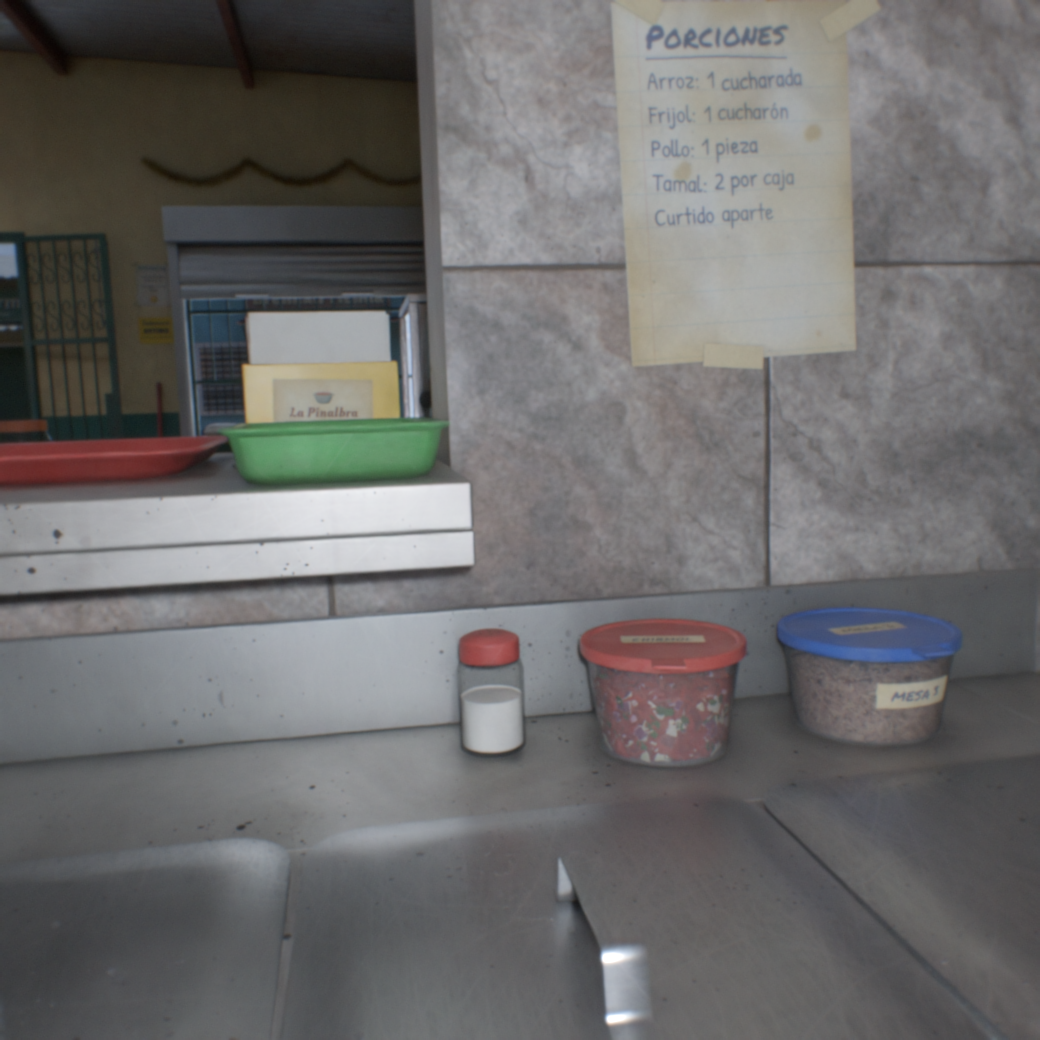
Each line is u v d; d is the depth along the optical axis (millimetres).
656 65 724
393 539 563
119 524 535
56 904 467
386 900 461
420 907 453
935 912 437
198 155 5444
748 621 771
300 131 5523
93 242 5403
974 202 782
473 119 706
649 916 439
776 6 734
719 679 653
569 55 713
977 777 582
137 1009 383
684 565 776
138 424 5560
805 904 446
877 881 472
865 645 661
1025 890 451
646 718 635
